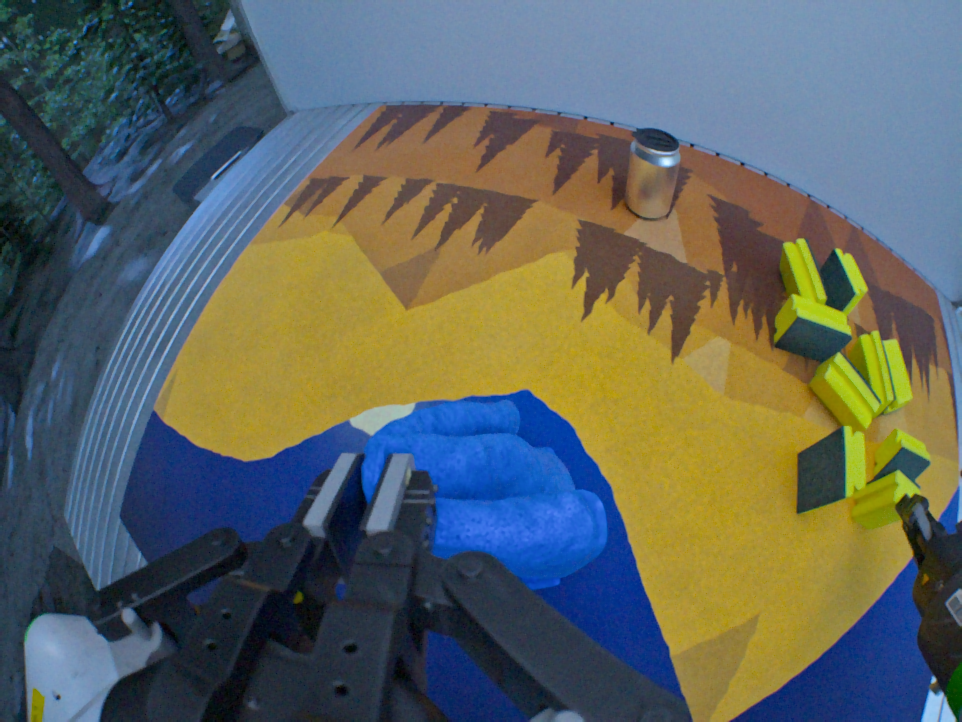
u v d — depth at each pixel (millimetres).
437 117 704
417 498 103
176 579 57
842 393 313
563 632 56
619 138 608
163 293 627
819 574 277
